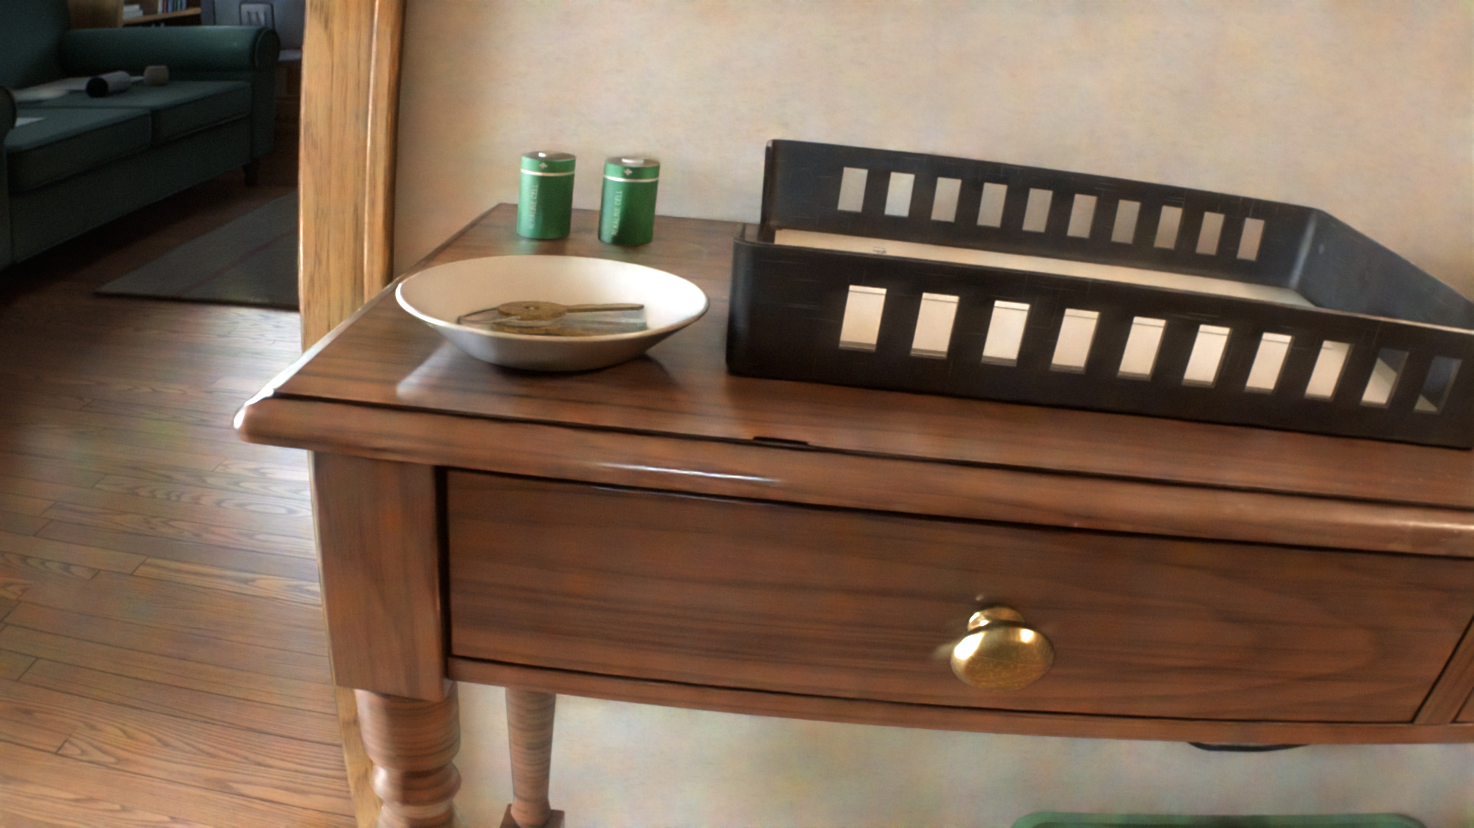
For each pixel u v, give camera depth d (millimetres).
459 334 403
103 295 2554
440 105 684
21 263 2758
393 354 431
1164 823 815
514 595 438
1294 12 616
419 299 438
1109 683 440
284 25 3699
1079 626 428
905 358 428
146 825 1034
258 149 3583
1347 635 423
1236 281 642
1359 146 652
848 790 926
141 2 3864
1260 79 639
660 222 655
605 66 667
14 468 1716
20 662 1252
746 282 417
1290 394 423
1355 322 405
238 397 2068
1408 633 422
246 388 2110
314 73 665
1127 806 921
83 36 3384
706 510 414
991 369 427
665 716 898
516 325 439
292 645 1375
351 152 688
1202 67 639
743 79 666
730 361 436
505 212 652
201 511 1662
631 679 455
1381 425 426
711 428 391
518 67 670
